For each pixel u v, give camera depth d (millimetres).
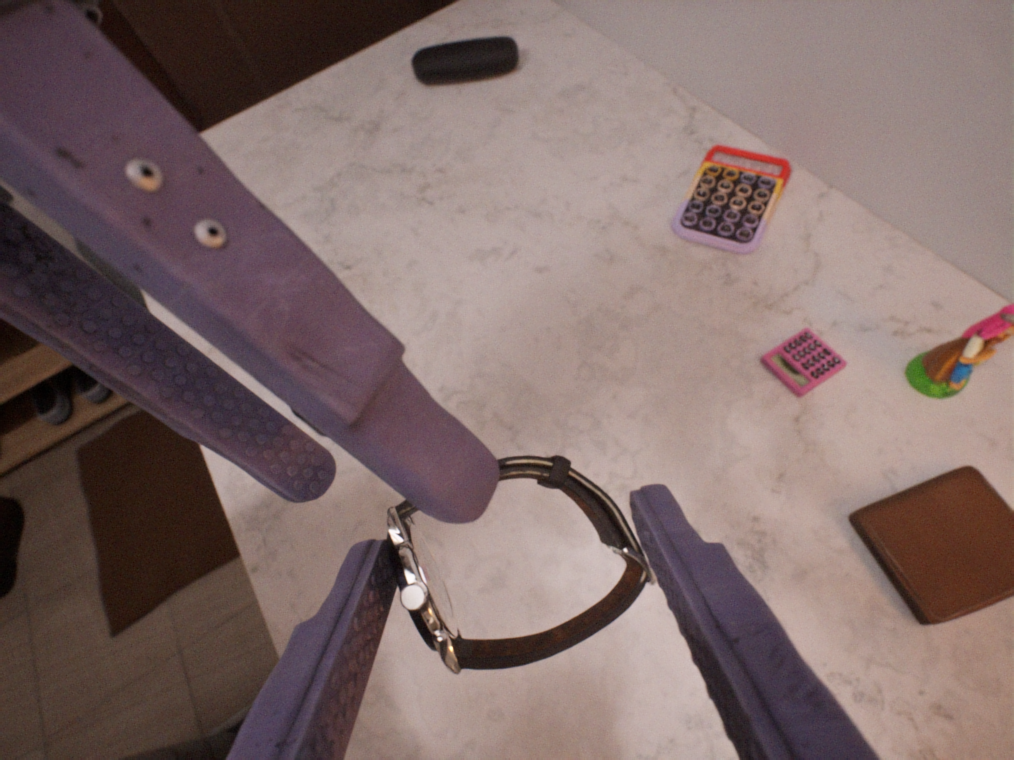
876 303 525
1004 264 492
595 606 162
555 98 733
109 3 1183
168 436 1522
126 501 1444
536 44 796
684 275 571
